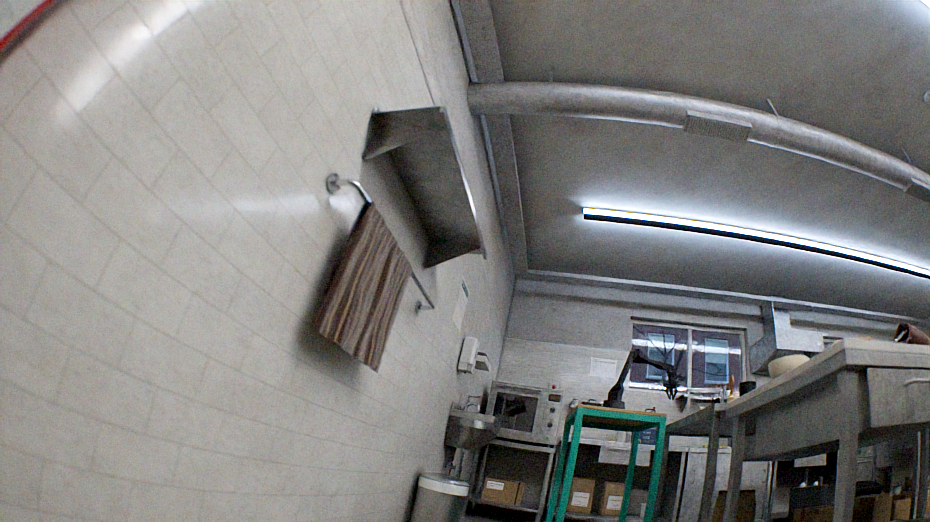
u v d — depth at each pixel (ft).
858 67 3.368
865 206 6.015
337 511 3.772
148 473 1.554
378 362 3.955
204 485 1.999
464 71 6.510
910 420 1.242
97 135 1.142
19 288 0.831
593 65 6.352
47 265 0.988
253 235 2.456
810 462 7.178
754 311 12.122
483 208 9.012
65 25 0.698
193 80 1.645
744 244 9.561
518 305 14.620
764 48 4.404
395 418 5.250
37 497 0.755
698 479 8.322
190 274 1.943
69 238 1.102
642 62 5.904
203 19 1.531
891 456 5.732
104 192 1.269
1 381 0.699
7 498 0.563
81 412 1.164
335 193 3.379
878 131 4.133
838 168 5.671
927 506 1.933
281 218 2.725
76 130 1.009
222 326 2.243
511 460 11.874
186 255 1.896
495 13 5.823
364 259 3.459
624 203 9.804
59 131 0.912
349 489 4.044
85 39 0.853
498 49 6.587
